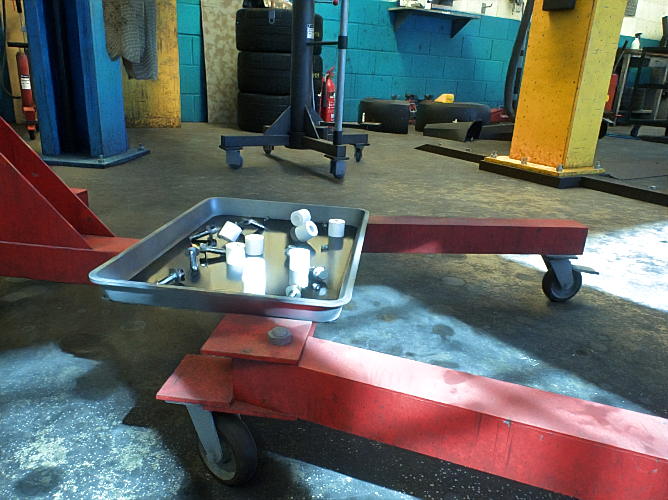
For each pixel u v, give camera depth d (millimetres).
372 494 587
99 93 2308
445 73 5506
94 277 596
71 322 933
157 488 579
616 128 6114
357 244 762
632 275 1322
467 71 5655
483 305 1097
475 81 5761
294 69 2425
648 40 7169
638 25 6954
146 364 816
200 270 713
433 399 463
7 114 3615
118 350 851
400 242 1019
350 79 4936
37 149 2652
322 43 2260
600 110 2505
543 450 438
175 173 2253
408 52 5183
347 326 974
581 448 426
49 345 855
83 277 799
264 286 636
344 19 2094
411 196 2062
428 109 4411
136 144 2987
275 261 761
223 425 559
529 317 1053
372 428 494
